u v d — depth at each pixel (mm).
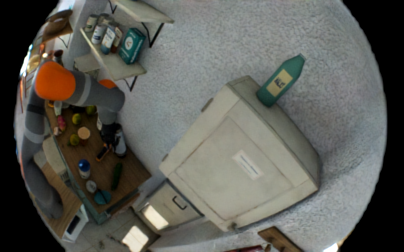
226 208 642
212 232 843
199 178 657
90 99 609
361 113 428
